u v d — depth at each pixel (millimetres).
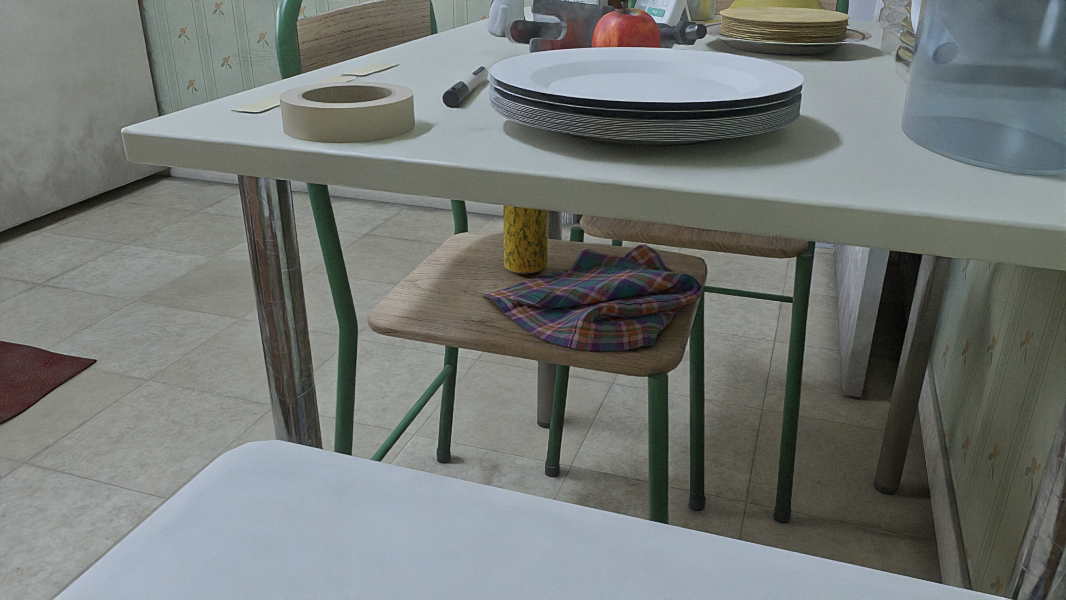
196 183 2993
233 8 2727
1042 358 962
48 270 2275
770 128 559
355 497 163
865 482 1463
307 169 574
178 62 2876
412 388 1735
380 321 994
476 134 607
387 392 1720
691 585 143
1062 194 490
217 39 2791
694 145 584
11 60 2375
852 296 1773
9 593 1211
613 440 1572
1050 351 936
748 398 1711
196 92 2901
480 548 150
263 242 676
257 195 660
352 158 559
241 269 2292
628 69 697
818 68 871
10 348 1864
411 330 977
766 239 1251
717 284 2228
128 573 144
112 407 1660
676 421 1632
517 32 904
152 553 148
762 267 2336
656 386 897
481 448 1545
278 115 656
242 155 586
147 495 1414
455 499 163
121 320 2006
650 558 148
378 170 557
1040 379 957
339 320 970
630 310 973
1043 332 972
